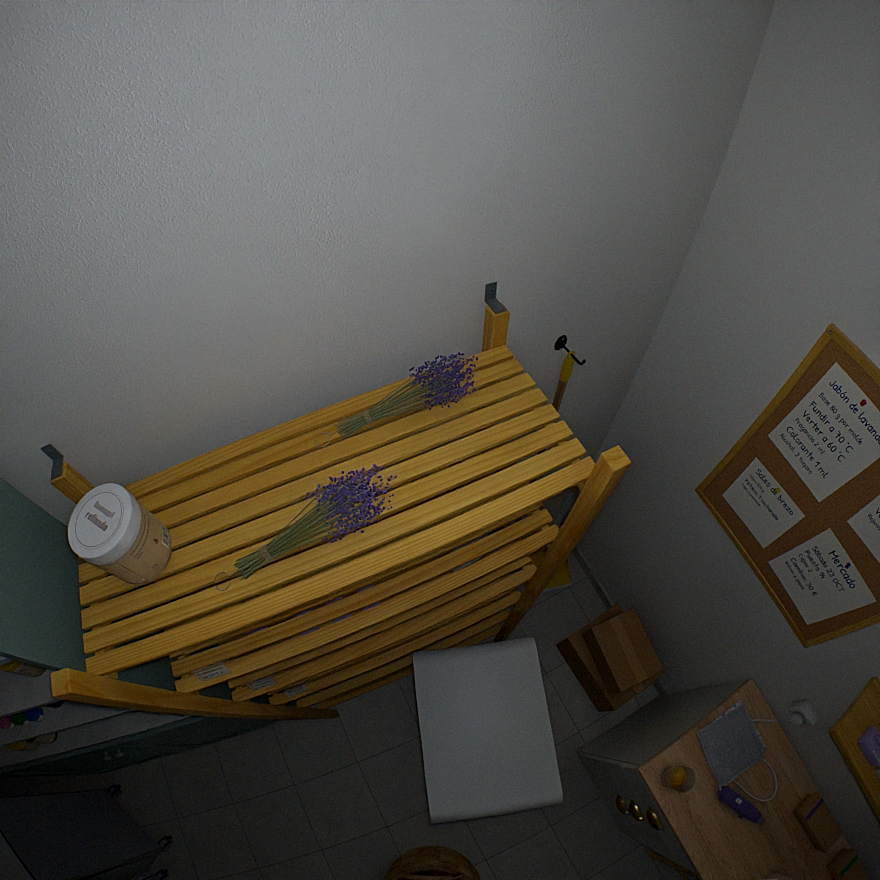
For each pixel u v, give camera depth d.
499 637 1.863
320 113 0.450
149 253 0.477
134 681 0.724
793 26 0.486
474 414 0.775
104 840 1.077
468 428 0.758
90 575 0.579
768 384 0.913
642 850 1.420
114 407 0.615
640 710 1.781
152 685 0.782
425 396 0.741
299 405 0.826
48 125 0.299
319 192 0.533
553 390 1.217
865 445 0.697
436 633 1.333
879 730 0.664
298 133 0.458
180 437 0.736
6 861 0.672
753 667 1.205
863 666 0.784
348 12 0.365
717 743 1.083
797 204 0.673
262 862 1.377
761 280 0.830
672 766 1.039
